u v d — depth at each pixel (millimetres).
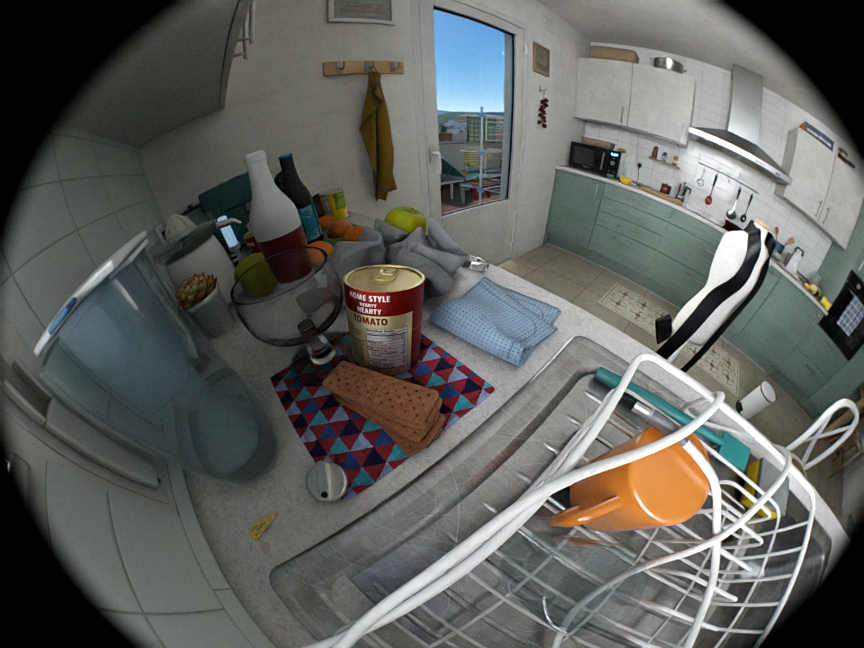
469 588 143
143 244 102
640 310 1716
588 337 342
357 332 254
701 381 1214
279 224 308
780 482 57
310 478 197
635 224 1631
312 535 170
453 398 281
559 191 1955
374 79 583
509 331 334
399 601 67
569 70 1074
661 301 1811
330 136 721
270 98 456
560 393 280
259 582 119
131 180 225
